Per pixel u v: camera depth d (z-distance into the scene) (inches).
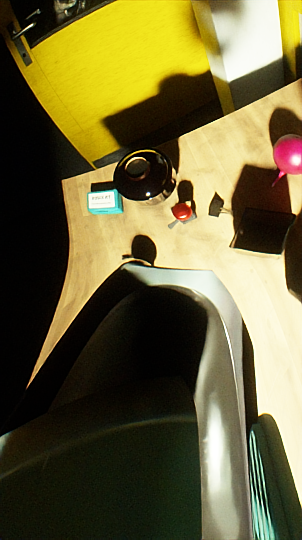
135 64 44.31
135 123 49.88
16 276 39.14
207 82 53.51
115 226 16.86
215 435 3.33
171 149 22.51
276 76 39.66
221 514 3.20
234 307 3.73
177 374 3.49
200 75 51.88
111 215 17.79
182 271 3.85
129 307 3.33
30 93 93.91
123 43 41.59
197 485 2.84
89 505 2.42
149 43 43.80
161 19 42.85
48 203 50.59
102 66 41.55
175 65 48.18
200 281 3.82
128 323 3.35
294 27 32.94
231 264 13.21
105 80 42.91
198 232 15.93
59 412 2.59
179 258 14.17
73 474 2.42
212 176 19.64
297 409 9.15
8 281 39.04
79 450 2.46
